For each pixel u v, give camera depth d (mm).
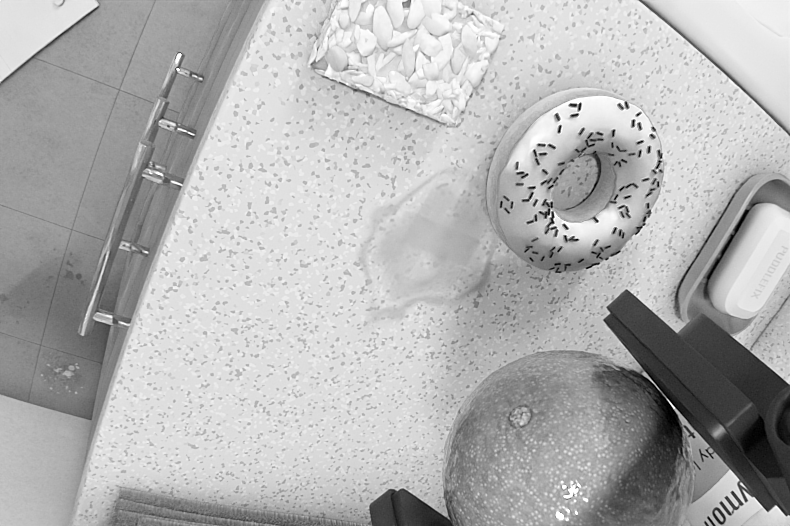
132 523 376
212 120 293
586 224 334
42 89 979
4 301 1152
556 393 103
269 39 270
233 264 322
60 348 1242
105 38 971
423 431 424
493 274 371
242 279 328
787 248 383
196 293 325
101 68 995
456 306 376
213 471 393
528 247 324
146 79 1028
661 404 107
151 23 982
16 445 1168
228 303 333
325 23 267
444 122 297
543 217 318
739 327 439
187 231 306
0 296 1143
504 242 336
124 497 378
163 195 702
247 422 379
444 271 359
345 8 258
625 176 323
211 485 399
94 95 1014
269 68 277
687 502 103
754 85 352
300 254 330
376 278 350
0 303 1151
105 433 355
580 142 301
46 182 1064
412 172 323
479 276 369
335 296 349
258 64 274
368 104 298
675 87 338
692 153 366
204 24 1010
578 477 94
